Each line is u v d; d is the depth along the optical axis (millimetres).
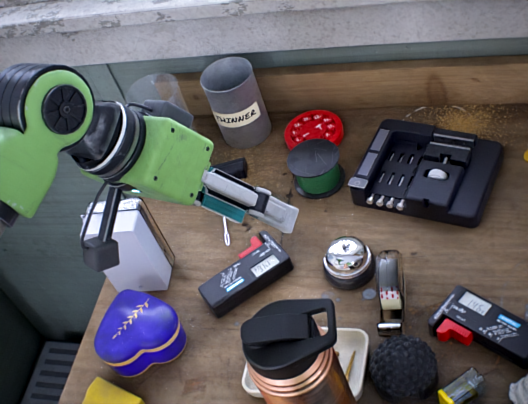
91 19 1038
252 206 725
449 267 897
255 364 617
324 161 994
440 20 964
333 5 941
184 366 901
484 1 928
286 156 1081
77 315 1839
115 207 669
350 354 852
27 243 1617
